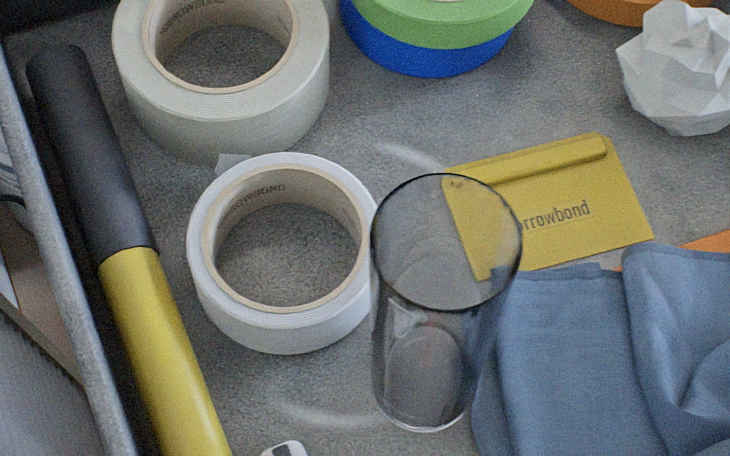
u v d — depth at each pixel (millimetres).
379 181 659
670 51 629
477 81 689
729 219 652
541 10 712
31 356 1157
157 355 578
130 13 647
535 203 652
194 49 695
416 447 593
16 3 675
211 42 698
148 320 586
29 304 1475
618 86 689
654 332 590
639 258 610
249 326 586
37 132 667
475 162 663
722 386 594
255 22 697
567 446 587
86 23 702
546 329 612
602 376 602
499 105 682
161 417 567
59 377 1243
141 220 617
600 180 659
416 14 635
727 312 623
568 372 605
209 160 655
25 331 1153
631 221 648
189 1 674
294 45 639
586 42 702
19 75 684
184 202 651
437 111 680
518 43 701
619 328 610
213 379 607
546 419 590
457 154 667
